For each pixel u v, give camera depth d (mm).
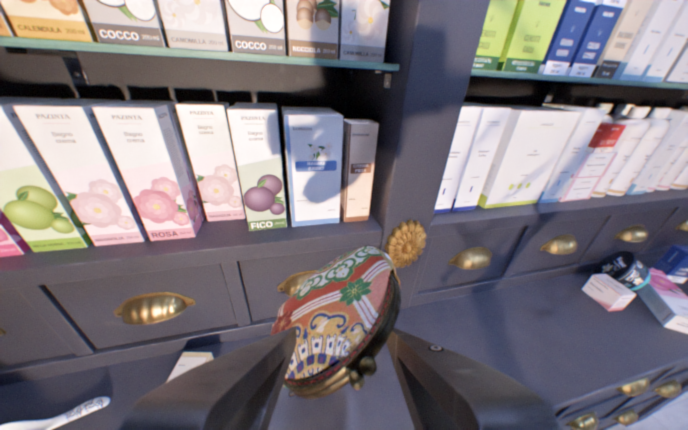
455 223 477
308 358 123
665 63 469
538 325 551
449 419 90
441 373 75
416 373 92
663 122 547
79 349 407
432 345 99
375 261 156
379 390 421
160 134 312
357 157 398
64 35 256
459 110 355
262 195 391
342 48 324
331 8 300
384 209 424
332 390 110
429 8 281
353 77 520
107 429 359
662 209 670
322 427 373
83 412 367
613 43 423
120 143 307
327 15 302
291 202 411
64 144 294
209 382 69
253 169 367
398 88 338
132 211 357
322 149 378
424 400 96
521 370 462
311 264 450
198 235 399
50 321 368
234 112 323
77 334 392
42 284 333
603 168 565
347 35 318
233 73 516
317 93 576
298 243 406
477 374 74
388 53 358
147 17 265
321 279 158
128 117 296
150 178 336
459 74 329
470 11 294
